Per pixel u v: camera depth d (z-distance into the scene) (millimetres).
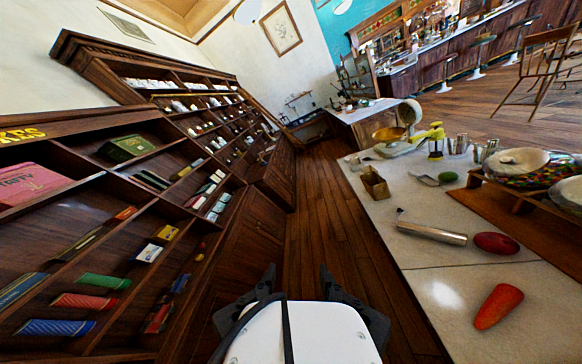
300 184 2846
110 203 890
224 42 3004
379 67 5165
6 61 828
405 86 3590
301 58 3131
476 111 2252
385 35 4521
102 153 967
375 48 4873
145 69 1395
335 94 3584
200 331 748
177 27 2632
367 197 825
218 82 2810
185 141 1367
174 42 2387
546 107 1743
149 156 1079
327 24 4613
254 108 3850
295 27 2785
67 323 550
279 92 3604
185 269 1005
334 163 2909
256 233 1441
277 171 2350
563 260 371
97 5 1498
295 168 3502
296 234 1892
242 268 1121
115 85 1123
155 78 1616
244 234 1296
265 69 3292
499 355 318
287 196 2213
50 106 890
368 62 1918
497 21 2843
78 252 618
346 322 113
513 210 472
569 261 366
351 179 1013
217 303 867
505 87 2410
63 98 955
